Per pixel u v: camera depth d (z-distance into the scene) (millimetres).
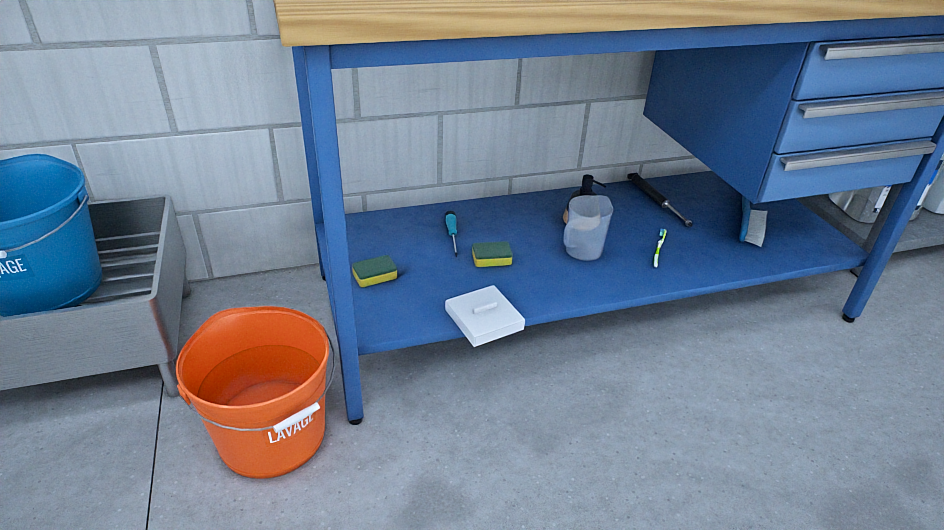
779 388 1606
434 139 1811
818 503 1342
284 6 932
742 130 1469
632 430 1476
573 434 1459
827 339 1765
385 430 1443
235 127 1625
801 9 1132
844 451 1456
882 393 1608
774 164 1393
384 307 1479
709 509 1319
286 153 1703
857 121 1393
